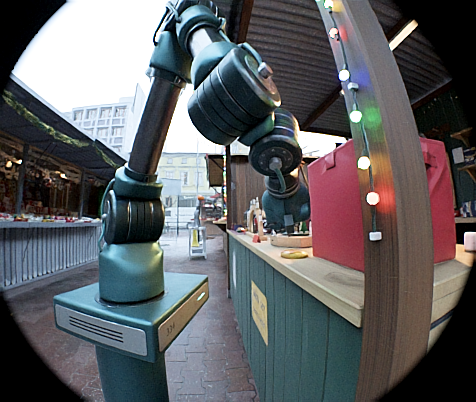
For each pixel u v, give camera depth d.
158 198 0.450
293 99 2.172
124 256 0.374
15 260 2.013
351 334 0.250
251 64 0.180
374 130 0.195
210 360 1.155
